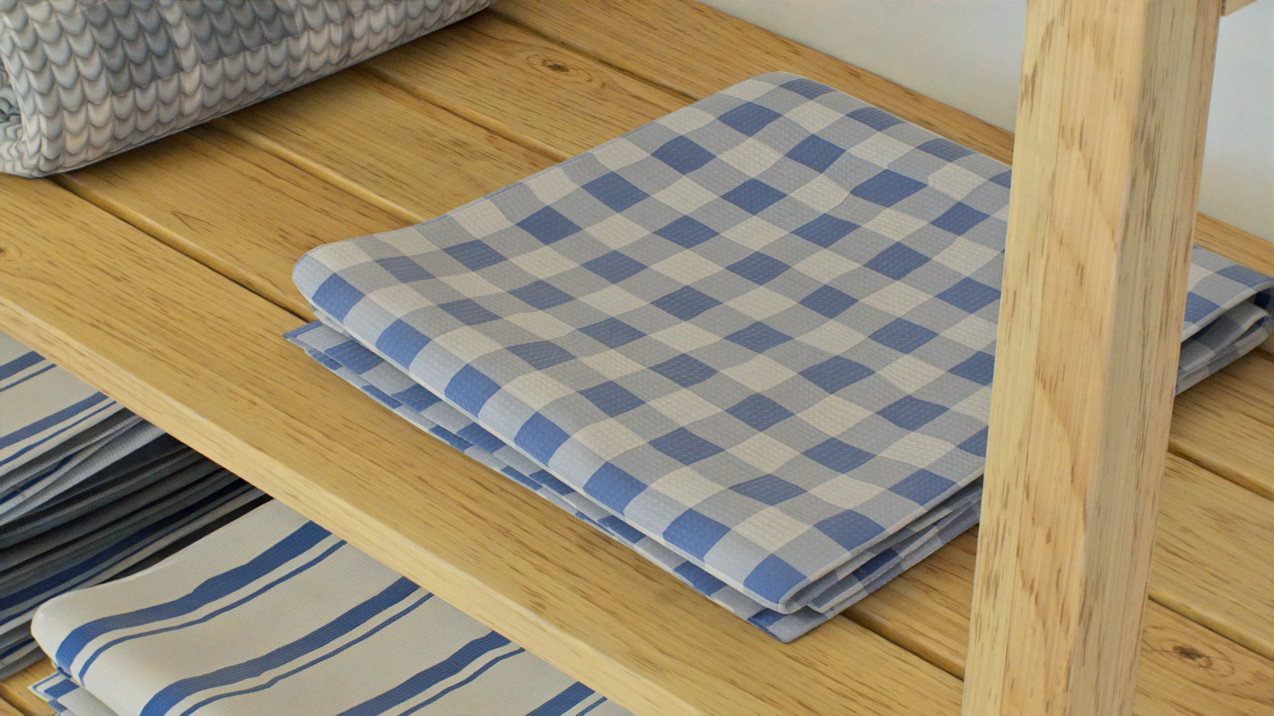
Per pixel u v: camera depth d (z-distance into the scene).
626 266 1.296
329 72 1.459
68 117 1.350
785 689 1.084
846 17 1.517
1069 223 0.867
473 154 1.416
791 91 1.409
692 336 1.245
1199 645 1.111
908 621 1.120
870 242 1.314
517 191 1.329
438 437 1.208
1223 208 1.399
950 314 1.264
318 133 1.430
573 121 1.446
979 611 0.952
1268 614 1.128
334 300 1.232
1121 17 0.826
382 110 1.451
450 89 1.471
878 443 1.179
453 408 1.220
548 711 1.492
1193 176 0.874
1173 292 0.891
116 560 1.665
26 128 1.350
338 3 1.439
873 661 1.099
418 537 1.157
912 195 1.341
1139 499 0.924
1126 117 0.838
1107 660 0.949
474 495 1.182
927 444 1.178
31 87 1.342
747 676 1.090
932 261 1.299
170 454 1.671
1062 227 0.869
